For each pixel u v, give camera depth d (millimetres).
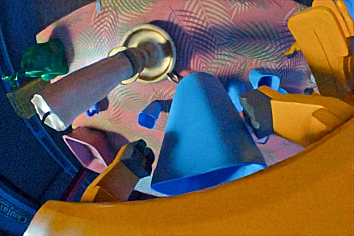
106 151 686
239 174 87
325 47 84
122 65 211
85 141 586
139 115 420
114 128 641
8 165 1750
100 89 166
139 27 294
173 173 53
